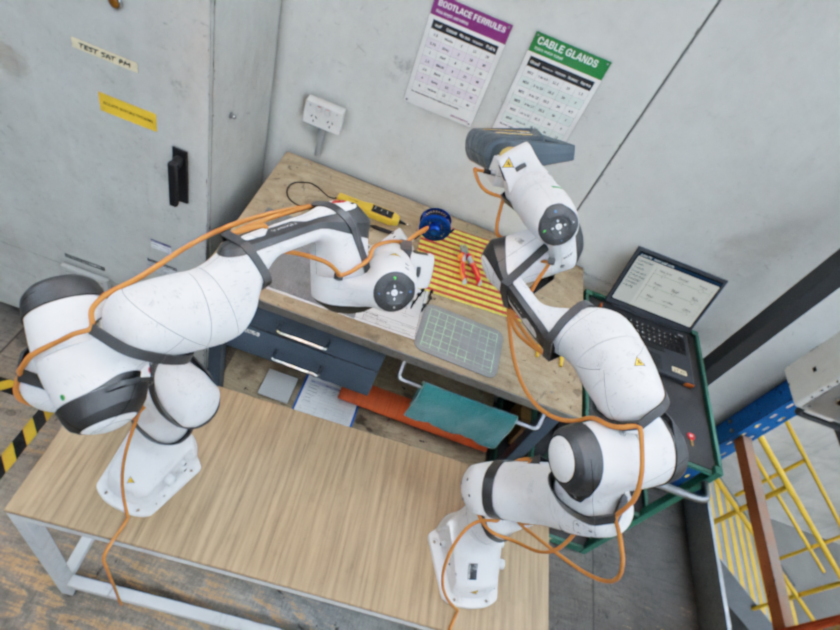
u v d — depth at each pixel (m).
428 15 1.452
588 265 1.911
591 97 1.506
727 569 5.024
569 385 1.553
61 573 1.515
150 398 1.017
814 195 1.572
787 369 1.411
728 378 2.152
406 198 1.859
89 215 1.640
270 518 1.295
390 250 0.979
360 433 1.495
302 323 1.458
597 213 1.759
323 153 1.822
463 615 1.287
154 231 1.628
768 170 1.549
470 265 1.725
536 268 1.012
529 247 1.005
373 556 1.309
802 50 1.332
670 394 1.705
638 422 0.800
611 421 0.830
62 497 1.201
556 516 0.936
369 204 1.747
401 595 1.275
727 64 1.385
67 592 1.646
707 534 2.332
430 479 1.472
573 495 0.856
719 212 1.669
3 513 1.765
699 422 1.667
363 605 1.239
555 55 1.450
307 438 1.443
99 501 1.216
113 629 1.665
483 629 1.282
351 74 1.610
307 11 1.512
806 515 4.096
